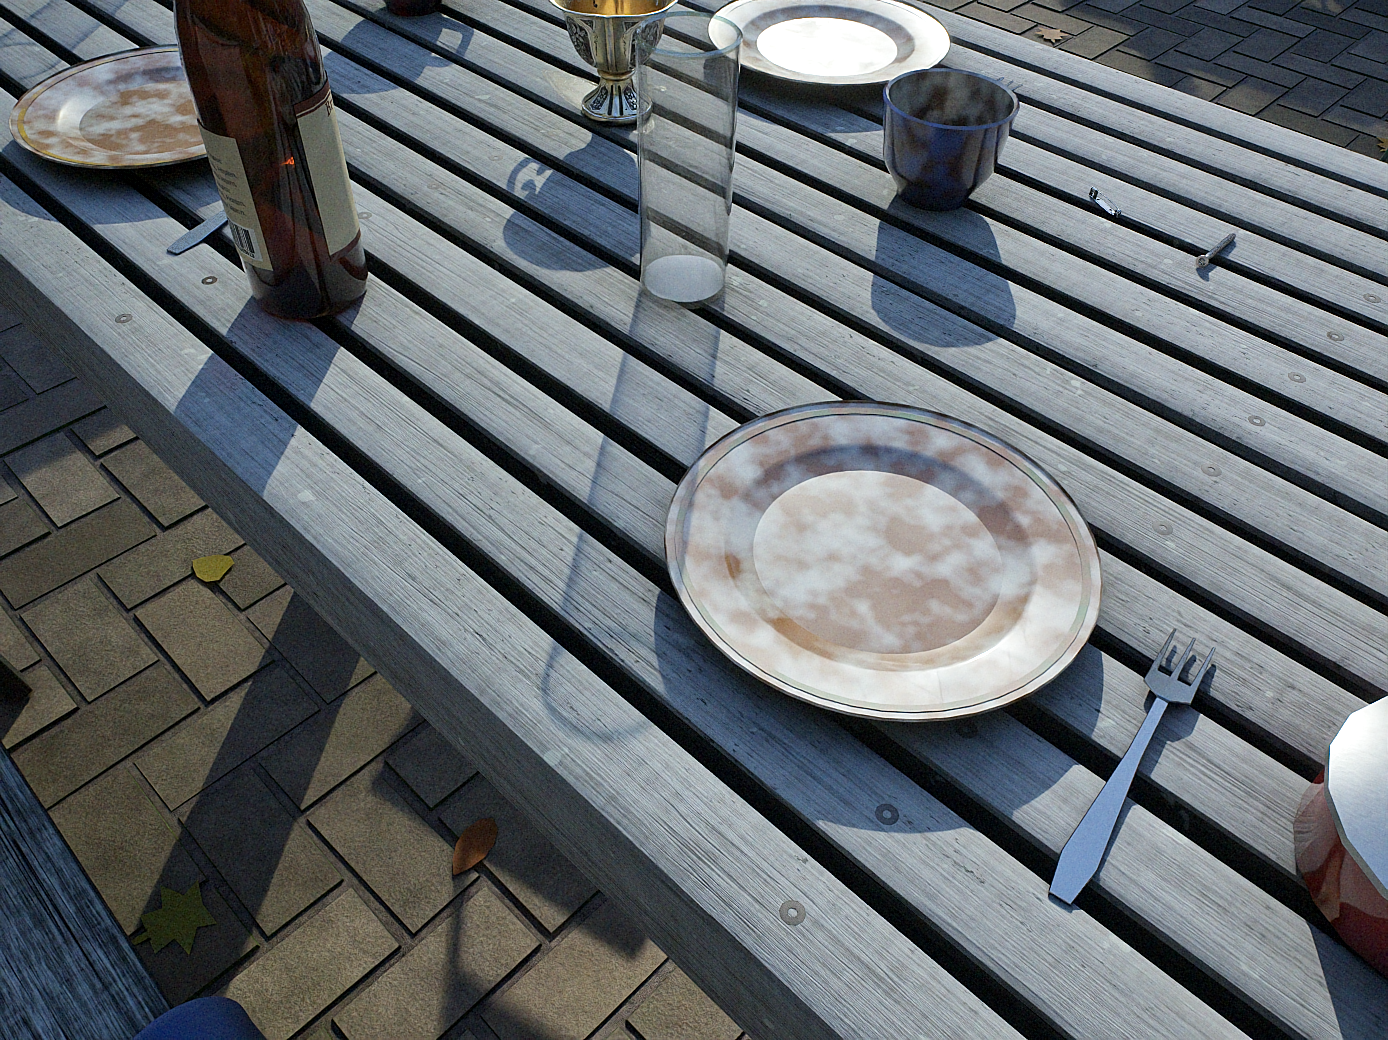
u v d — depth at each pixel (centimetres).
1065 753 46.3
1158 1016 37.0
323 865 121.4
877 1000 37.2
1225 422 58.6
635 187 74.7
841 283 67.1
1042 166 77.8
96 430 170.4
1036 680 44.4
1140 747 43.7
